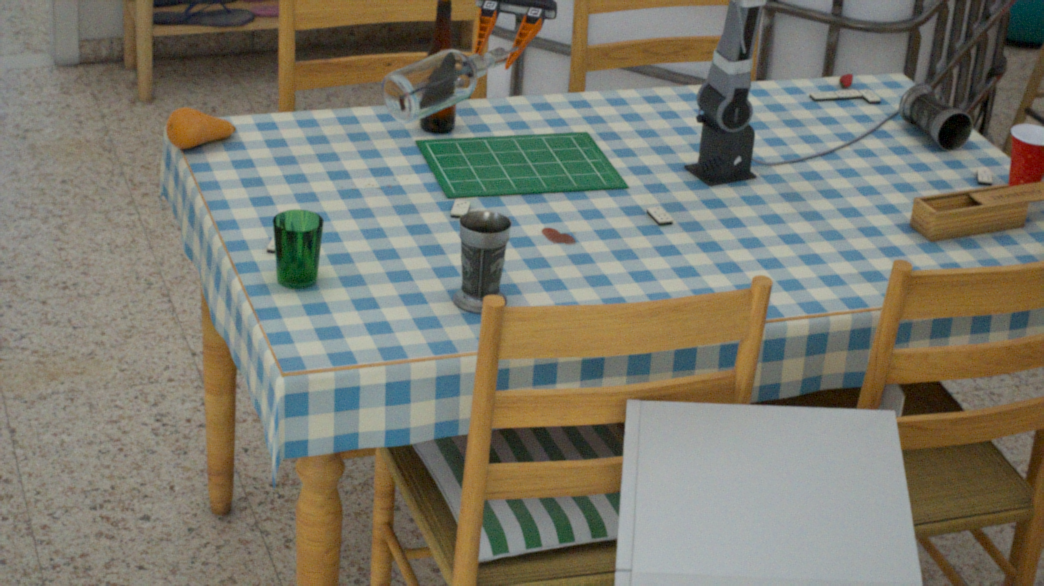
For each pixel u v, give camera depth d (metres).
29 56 5.439
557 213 3.058
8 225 4.520
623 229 3.026
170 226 4.576
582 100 3.470
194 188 3.058
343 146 3.221
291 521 3.572
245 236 2.911
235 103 5.242
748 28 3.095
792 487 2.383
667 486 2.385
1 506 3.537
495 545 2.741
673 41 3.714
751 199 3.159
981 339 2.945
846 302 2.869
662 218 3.051
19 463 3.664
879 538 2.287
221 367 3.408
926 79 4.351
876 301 2.879
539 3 2.847
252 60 5.521
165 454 3.732
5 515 3.513
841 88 3.621
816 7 4.017
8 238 4.463
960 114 3.396
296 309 2.727
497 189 3.111
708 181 3.196
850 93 3.580
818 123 3.462
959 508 2.958
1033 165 3.210
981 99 4.800
